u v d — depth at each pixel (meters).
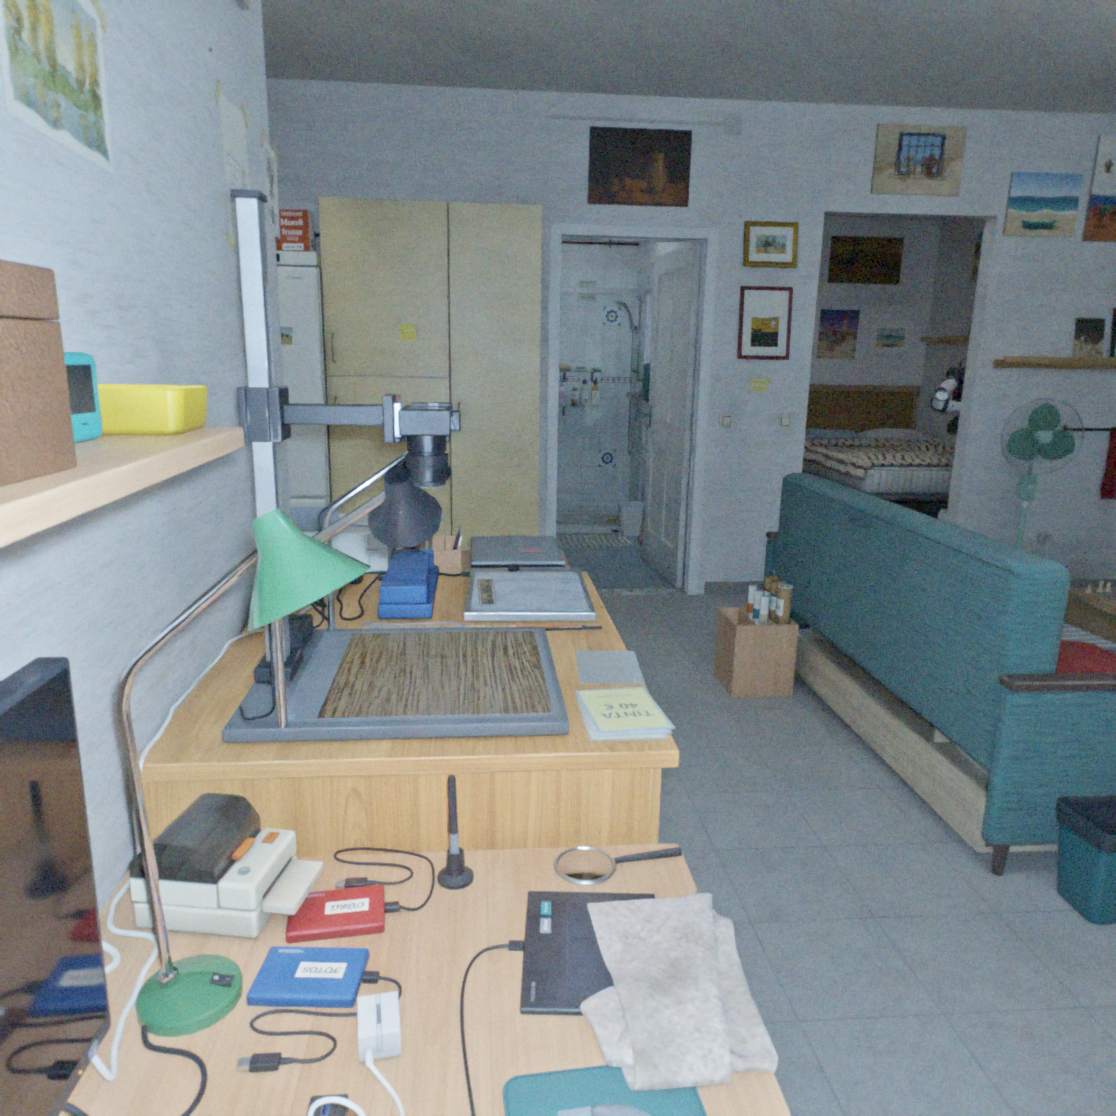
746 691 3.641
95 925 0.667
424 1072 0.813
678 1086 0.789
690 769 3.001
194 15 1.453
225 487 1.609
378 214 4.000
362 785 1.170
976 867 2.457
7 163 0.866
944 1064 1.773
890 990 1.974
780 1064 1.763
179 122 1.372
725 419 4.952
